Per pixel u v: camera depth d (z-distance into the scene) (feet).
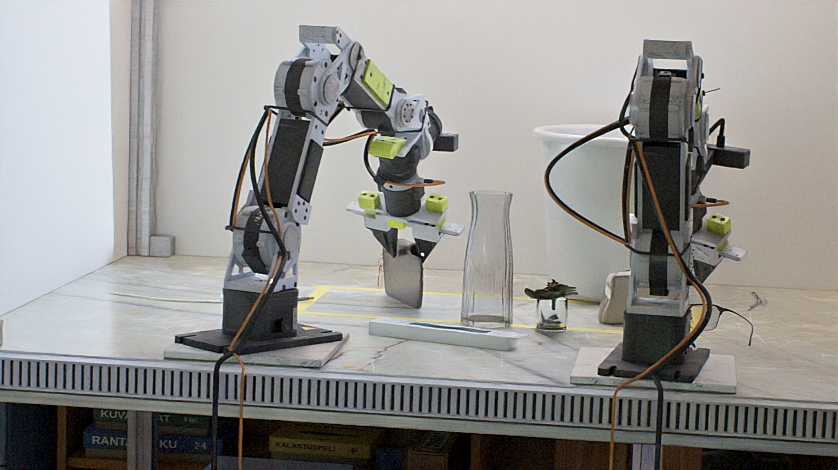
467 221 12.022
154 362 9.059
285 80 9.472
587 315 10.638
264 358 9.039
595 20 11.768
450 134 10.765
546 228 11.263
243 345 8.970
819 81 11.631
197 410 9.107
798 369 9.361
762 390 8.856
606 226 10.896
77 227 11.194
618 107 11.812
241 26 12.068
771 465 18.691
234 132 12.154
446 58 11.919
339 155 12.081
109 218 11.796
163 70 12.169
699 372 9.022
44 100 10.516
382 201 10.665
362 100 10.041
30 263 10.432
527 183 11.943
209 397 8.968
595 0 11.754
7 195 10.028
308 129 9.455
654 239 9.037
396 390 8.830
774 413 8.619
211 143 12.183
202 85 12.146
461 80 11.922
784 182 11.731
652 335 9.006
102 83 11.517
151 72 12.048
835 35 11.586
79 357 9.111
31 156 10.358
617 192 10.846
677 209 8.965
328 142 10.286
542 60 11.841
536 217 11.961
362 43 11.978
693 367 8.960
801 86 11.649
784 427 8.620
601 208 10.884
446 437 13.052
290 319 9.342
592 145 10.779
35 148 10.414
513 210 11.975
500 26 11.850
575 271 11.029
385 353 9.406
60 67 10.749
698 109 9.187
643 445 19.829
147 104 12.074
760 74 11.673
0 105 9.859
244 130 12.144
